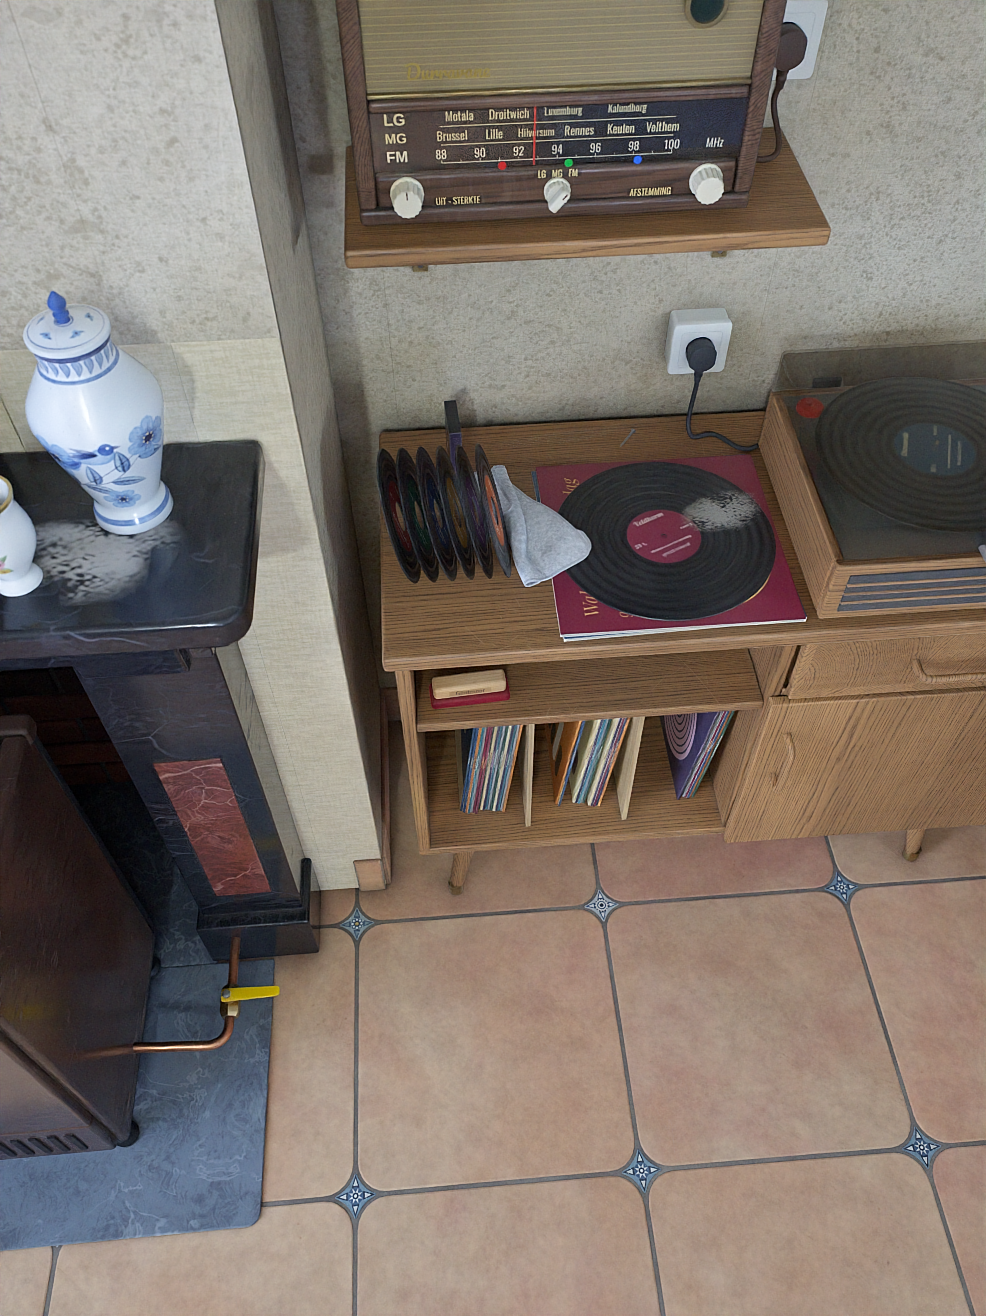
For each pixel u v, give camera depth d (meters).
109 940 1.594
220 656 1.278
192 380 1.070
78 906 1.476
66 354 0.880
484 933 1.925
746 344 1.547
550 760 1.882
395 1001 1.849
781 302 1.496
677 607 1.359
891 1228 1.631
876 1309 1.566
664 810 1.829
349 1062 1.785
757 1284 1.586
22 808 1.308
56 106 0.856
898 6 1.205
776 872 1.998
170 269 0.973
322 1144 1.707
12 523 0.933
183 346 1.038
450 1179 1.674
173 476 1.092
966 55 1.253
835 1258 1.606
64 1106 1.437
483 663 1.342
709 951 1.902
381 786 1.986
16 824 1.288
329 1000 1.850
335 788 1.699
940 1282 1.588
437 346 1.507
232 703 1.335
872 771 1.656
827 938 1.917
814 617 1.364
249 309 1.011
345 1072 1.775
